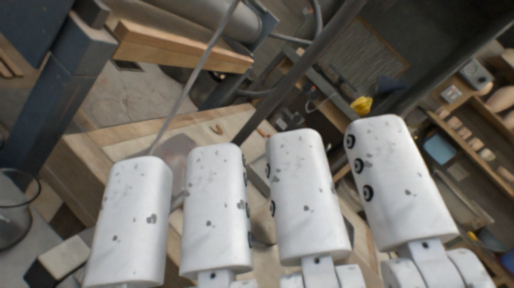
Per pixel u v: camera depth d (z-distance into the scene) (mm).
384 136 60
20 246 319
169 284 318
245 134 182
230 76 814
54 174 338
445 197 1931
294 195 56
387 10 2161
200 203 58
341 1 2080
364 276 374
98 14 311
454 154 2223
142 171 64
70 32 311
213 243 53
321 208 54
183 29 573
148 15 480
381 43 2207
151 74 2207
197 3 469
